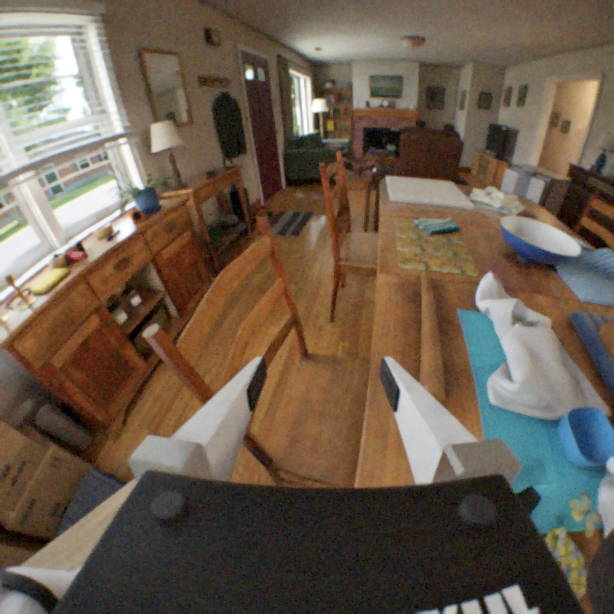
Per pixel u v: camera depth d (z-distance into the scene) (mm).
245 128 2610
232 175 2048
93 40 772
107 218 1314
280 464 624
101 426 1029
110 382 1069
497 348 461
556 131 3370
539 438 321
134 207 1441
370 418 390
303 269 2113
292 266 2161
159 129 1315
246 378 110
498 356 447
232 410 89
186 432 71
